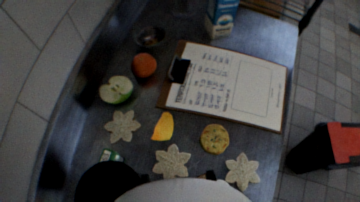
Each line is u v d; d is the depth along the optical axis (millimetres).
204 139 450
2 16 129
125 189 407
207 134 451
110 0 316
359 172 1631
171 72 446
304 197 1505
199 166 457
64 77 303
